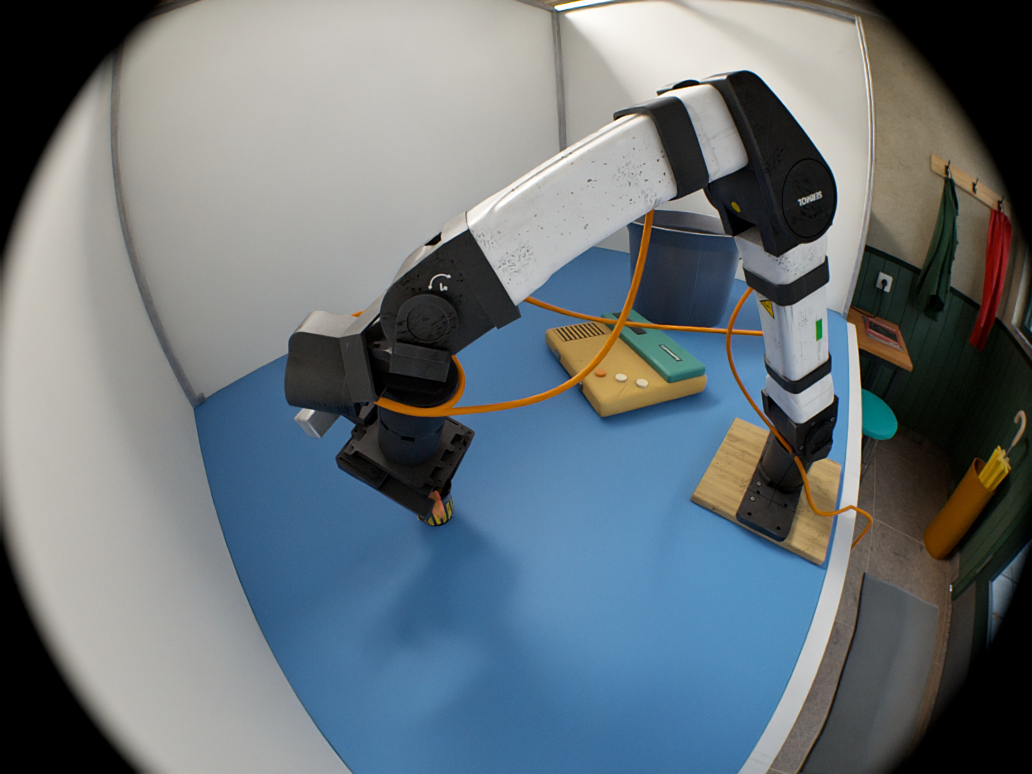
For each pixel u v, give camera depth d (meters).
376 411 0.342
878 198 1.111
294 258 0.761
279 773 0.116
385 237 0.920
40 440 0.080
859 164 0.605
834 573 0.310
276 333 0.797
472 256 0.190
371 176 0.814
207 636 0.184
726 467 0.447
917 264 1.090
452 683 0.279
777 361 0.295
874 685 0.590
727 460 0.457
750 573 0.336
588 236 0.200
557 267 0.209
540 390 0.637
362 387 0.226
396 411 0.237
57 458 0.095
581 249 0.205
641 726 0.232
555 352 0.688
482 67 0.867
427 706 0.260
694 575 0.348
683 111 0.153
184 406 0.582
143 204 0.432
